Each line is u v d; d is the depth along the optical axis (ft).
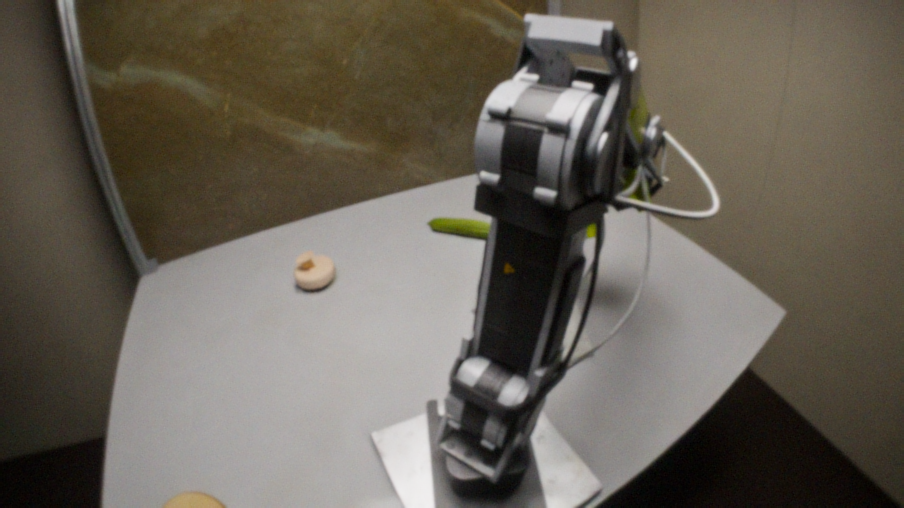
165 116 2.215
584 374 1.785
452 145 3.505
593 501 1.225
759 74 3.106
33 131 1.827
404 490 1.292
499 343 1.030
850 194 2.427
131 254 2.453
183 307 2.282
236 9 2.086
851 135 2.234
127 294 3.061
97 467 3.079
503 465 1.051
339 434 1.568
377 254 2.727
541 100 0.698
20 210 1.997
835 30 1.961
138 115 2.088
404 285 2.436
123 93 1.938
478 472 1.117
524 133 0.699
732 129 3.776
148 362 1.840
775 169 3.350
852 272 2.550
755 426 3.468
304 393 1.755
